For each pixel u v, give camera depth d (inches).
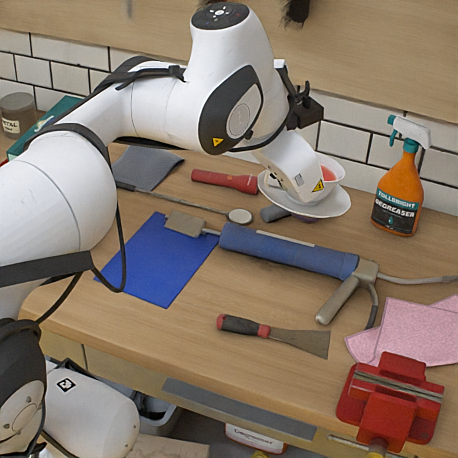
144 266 53.98
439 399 38.91
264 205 60.94
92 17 62.67
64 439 31.97
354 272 52.14
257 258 55.43
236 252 55.92
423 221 60.12
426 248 57.24
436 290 53.26
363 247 57.04
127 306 50.67
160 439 47.97
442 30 51.12
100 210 23.87
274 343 48.48
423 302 52.17
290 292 52.57
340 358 47.57
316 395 44.96
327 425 44.31
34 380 21.60
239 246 54.58
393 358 44.07
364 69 55.78
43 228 21.86
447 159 58.52
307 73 58.03
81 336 48.88
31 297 50.82
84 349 53.43
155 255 55.04
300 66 57.88
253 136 34.54
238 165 65.64
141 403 74.64
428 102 55.27
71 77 68.94
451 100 54.34
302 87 59.88
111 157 65.88
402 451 43.18
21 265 21.20
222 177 62.00
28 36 67.80
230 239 54.57
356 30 53.97
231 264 54.78
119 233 31.96
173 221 57.88
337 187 43.09
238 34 29.54
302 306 51.45
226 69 29.67
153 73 30.33
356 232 58.54
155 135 31.33
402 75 54.77
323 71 57.34
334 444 48.21
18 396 20.95
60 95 70.94
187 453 47.15
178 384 50.29
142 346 47.71
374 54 54.63
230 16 29.66
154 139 31.99
